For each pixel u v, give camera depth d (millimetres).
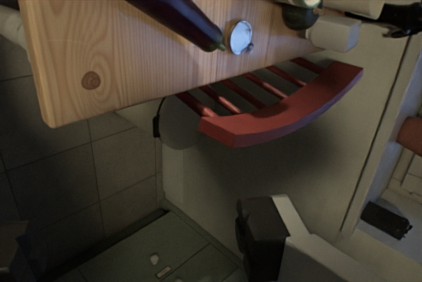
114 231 1498
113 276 1249
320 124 889
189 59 402
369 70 752
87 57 305
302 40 591
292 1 367
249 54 489
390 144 794
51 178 1151
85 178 1260
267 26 495
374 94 761
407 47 660
